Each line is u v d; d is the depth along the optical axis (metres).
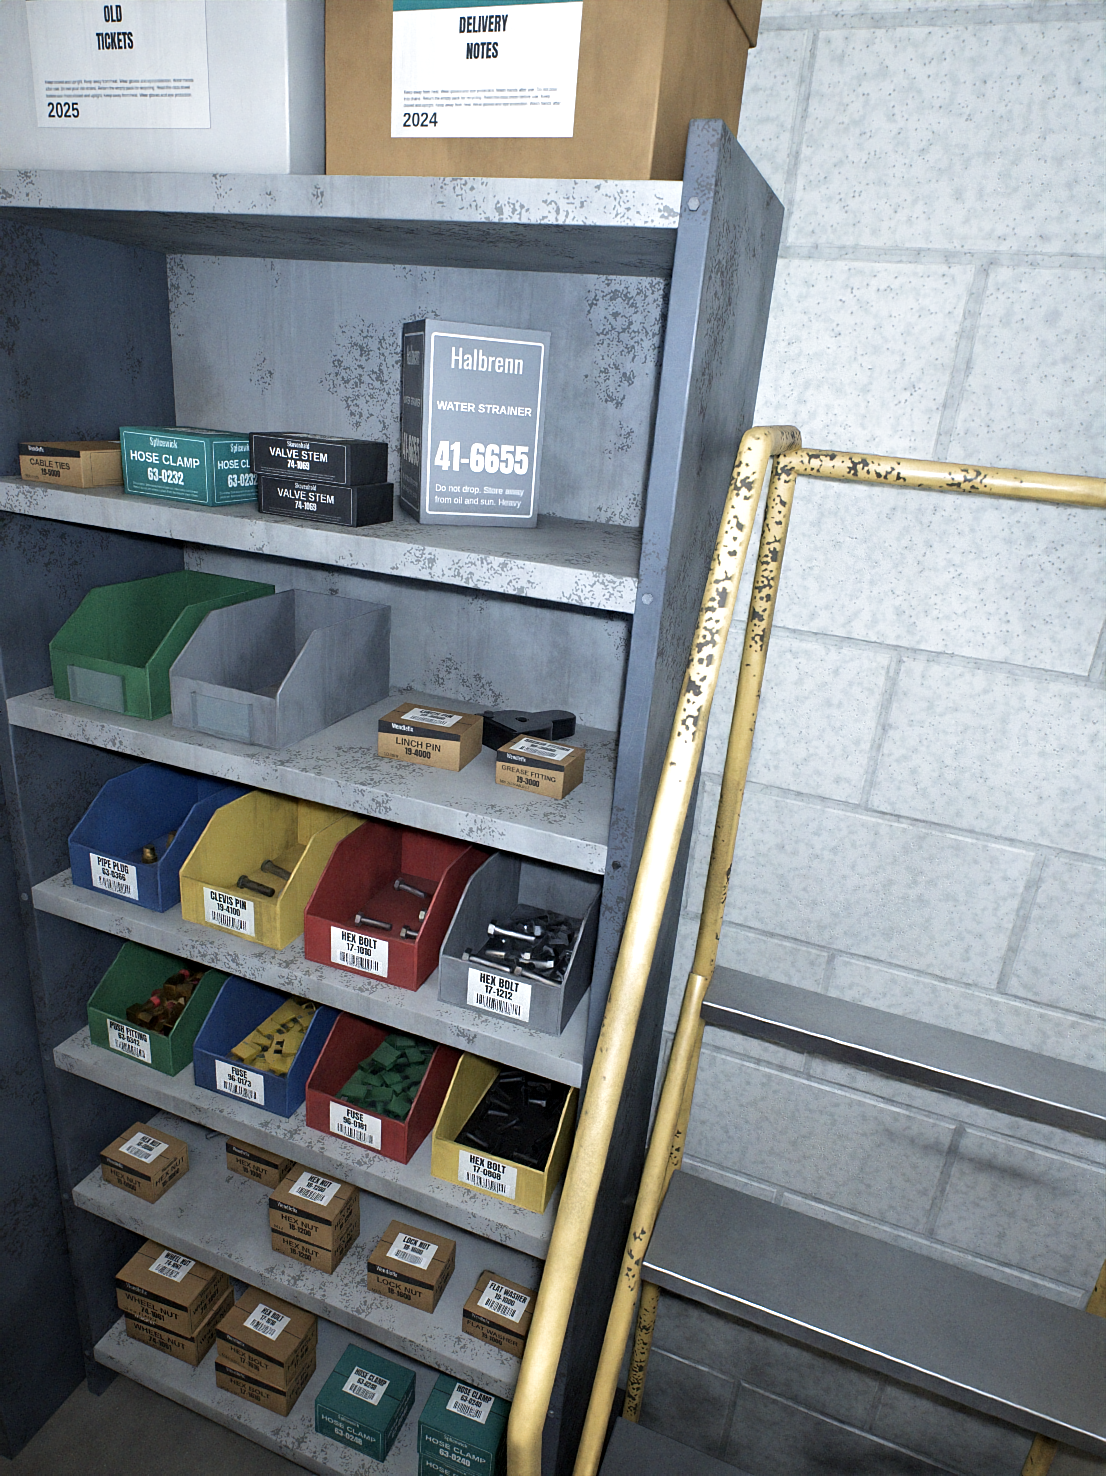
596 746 1.151
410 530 0.949
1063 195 0.883
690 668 0.725
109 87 0.856
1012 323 0.928
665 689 0.885
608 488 1.112
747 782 1.177
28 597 1.135
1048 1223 1.212
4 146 0.913
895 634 1.056
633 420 1.078
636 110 0.717
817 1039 1.045
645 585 0.806
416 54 0.764
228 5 0.798
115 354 1.182
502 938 1.180
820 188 0.951
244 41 0.803
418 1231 1.329
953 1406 1.356
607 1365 1.055
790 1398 1.461
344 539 0.899
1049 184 0.884
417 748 1.045
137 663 1.264
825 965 1.216
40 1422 1.517
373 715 1.189
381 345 1.158
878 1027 1.065
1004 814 1.075
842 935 1.191
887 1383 1.387
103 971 1.381
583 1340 1.214
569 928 1.204
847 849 1.154
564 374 1.090
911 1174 1.262
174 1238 1.357
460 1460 1.332
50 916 1.266
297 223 0.860
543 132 0.746
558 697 1.221
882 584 1.045
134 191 0.865
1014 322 0.927
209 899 1.158
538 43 0.728
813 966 1.219
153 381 1.248
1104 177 0.868
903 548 1.026
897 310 0.959
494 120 0.757
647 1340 1.364
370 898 1.258
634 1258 1.071
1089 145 0.865
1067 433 0.940
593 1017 0.967
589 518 1.132
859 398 0.996
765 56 0.932
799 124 0.943
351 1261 1.338
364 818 1.265
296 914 1.156
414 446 1.001
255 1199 1.423
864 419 1.001
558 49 0.724
